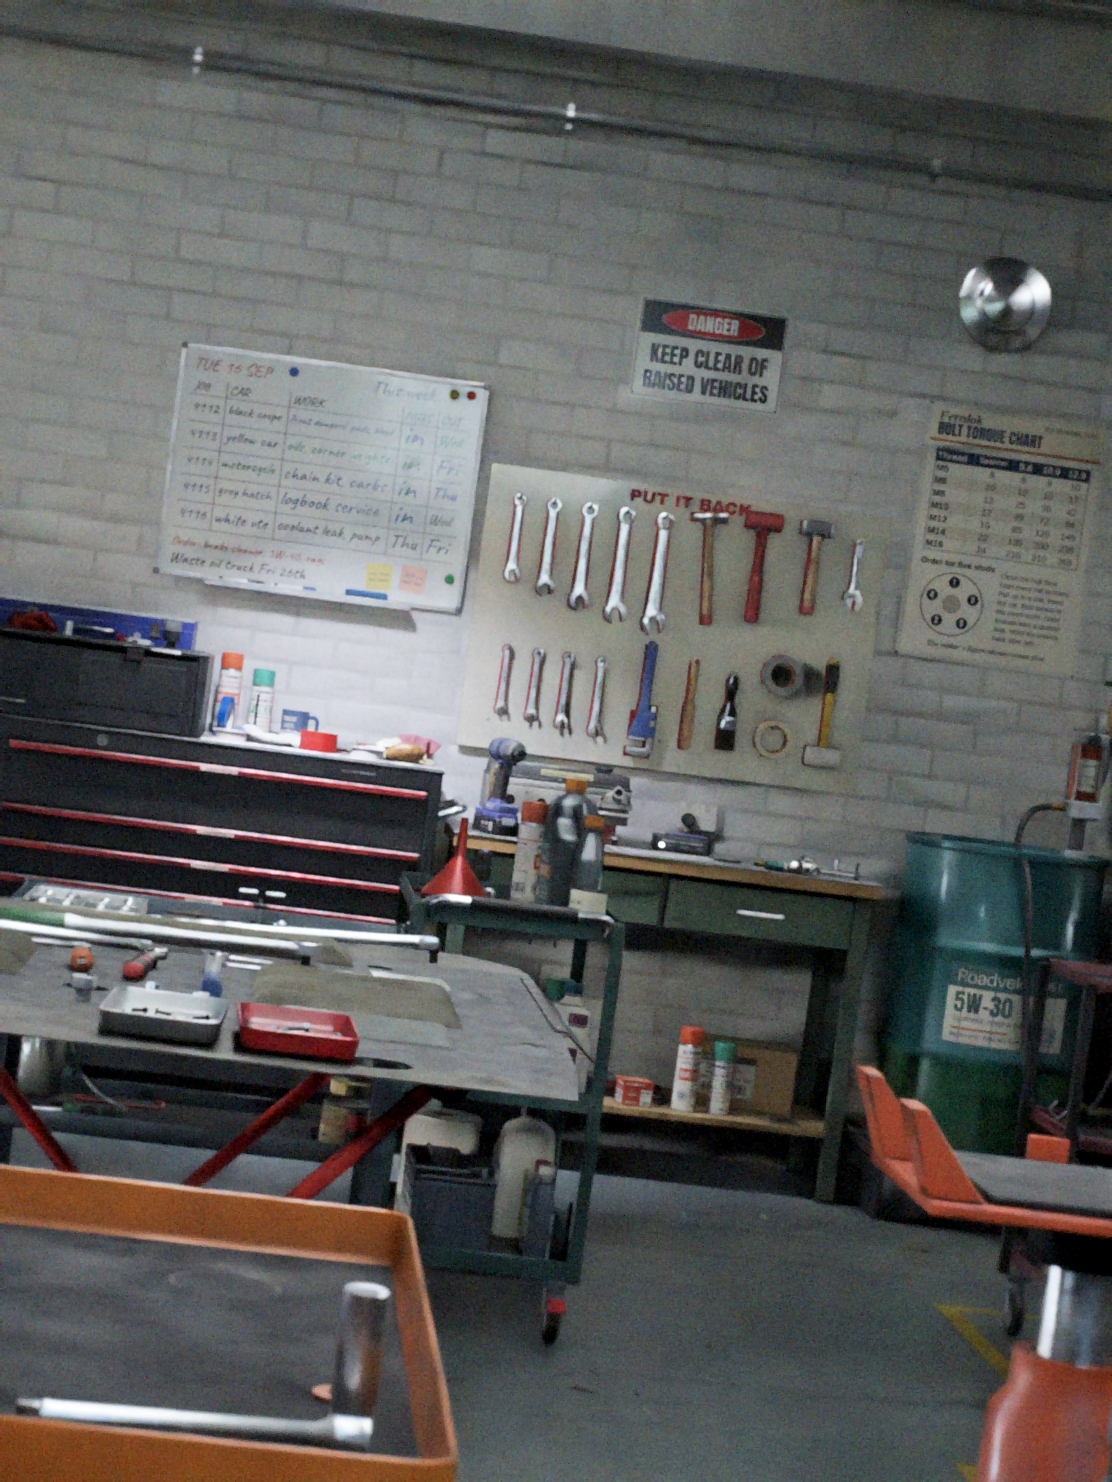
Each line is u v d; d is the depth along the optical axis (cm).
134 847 834.5
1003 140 911.7
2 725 830.3
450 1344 621.2
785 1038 916.8
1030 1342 204.2
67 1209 174.0
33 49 889.9
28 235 891.2
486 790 877.7
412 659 904.1
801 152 906.1
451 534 902.6
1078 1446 196.9
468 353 902.8
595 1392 595.4
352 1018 374.1
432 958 470.5
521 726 904.3
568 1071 363.8
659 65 905.0
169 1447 121.1
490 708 903.4
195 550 896.5
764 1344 661.1
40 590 894.5
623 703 906.6
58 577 894.8
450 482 902.1
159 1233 174.4
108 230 893.1
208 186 895.1
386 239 900.0
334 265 898.8
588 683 905.6
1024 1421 198.2
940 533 915.5
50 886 557.2
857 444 913.4
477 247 902.1
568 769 884.0
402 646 903.7
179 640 853.7
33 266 891.6
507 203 902.5
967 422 915.2
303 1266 171.7
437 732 905.3
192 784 835.3
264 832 837.3
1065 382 918.1
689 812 908.7
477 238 902.1
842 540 910.6
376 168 899.1
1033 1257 200.4
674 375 907.7
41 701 837.4
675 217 906.8
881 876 917.7
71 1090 558.6
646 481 908.5
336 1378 136.7
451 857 888.7
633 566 905.6
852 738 912.6
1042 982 707.0
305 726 888.7
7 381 891.9
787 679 910.5
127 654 837.0
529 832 686.5
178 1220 174.5
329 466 899.0
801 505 909.3
